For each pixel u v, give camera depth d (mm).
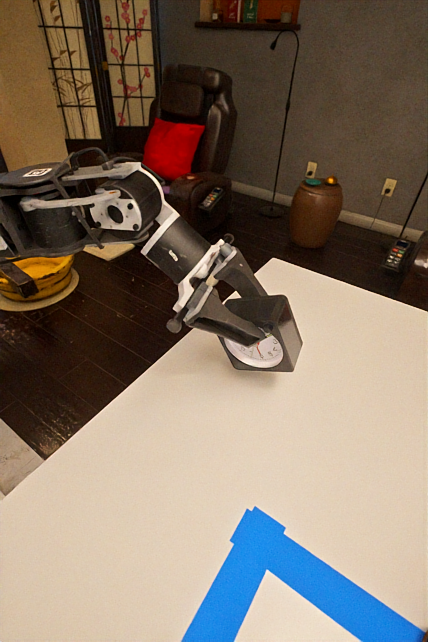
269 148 2725
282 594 285
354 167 2434
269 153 2747
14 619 268
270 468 367
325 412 424
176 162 2212
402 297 1552
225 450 381
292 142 2596
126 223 325
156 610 275
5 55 1794
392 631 269
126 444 383
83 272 2017
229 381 456
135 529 319
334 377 467
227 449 382
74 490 344
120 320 1697
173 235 327
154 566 297
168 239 327
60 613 272
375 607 280
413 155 2194
